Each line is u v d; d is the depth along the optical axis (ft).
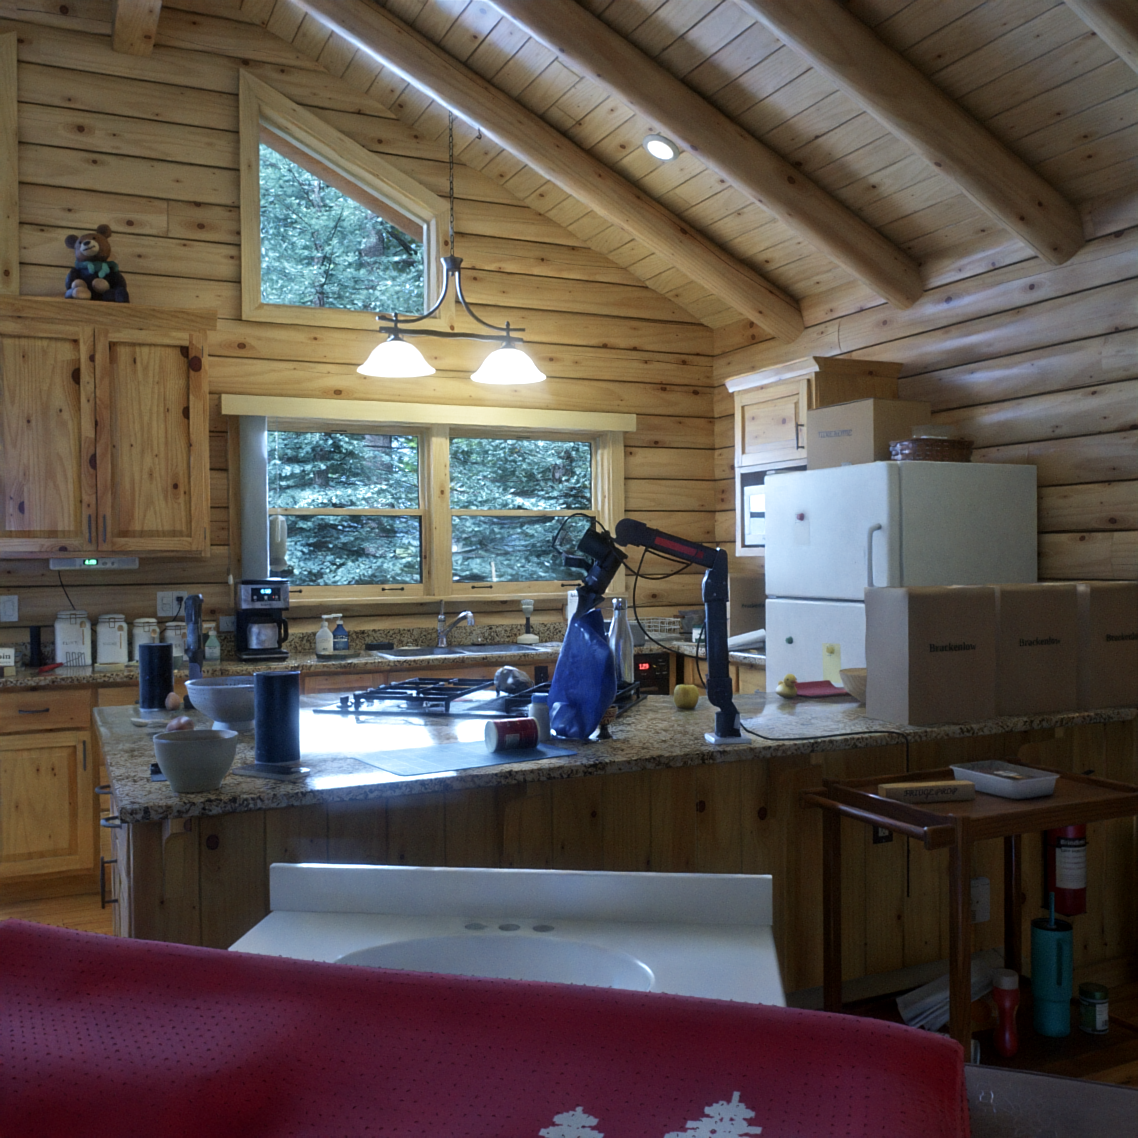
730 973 4.773
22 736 14.360
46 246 16.227
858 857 10.005
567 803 8.788
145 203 16.812
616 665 11.400
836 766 9.894
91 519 15.534
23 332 15.157
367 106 18.239
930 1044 2.452
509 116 16.343
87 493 15.510
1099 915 11.313
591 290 19.969
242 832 7.741
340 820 8.030
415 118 18.272
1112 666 10.618
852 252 15.631
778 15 11.836
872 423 14.012
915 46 12.294
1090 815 7.980
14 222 15.979
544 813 8.705
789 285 18.403
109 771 7.964
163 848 7.383
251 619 16.443
